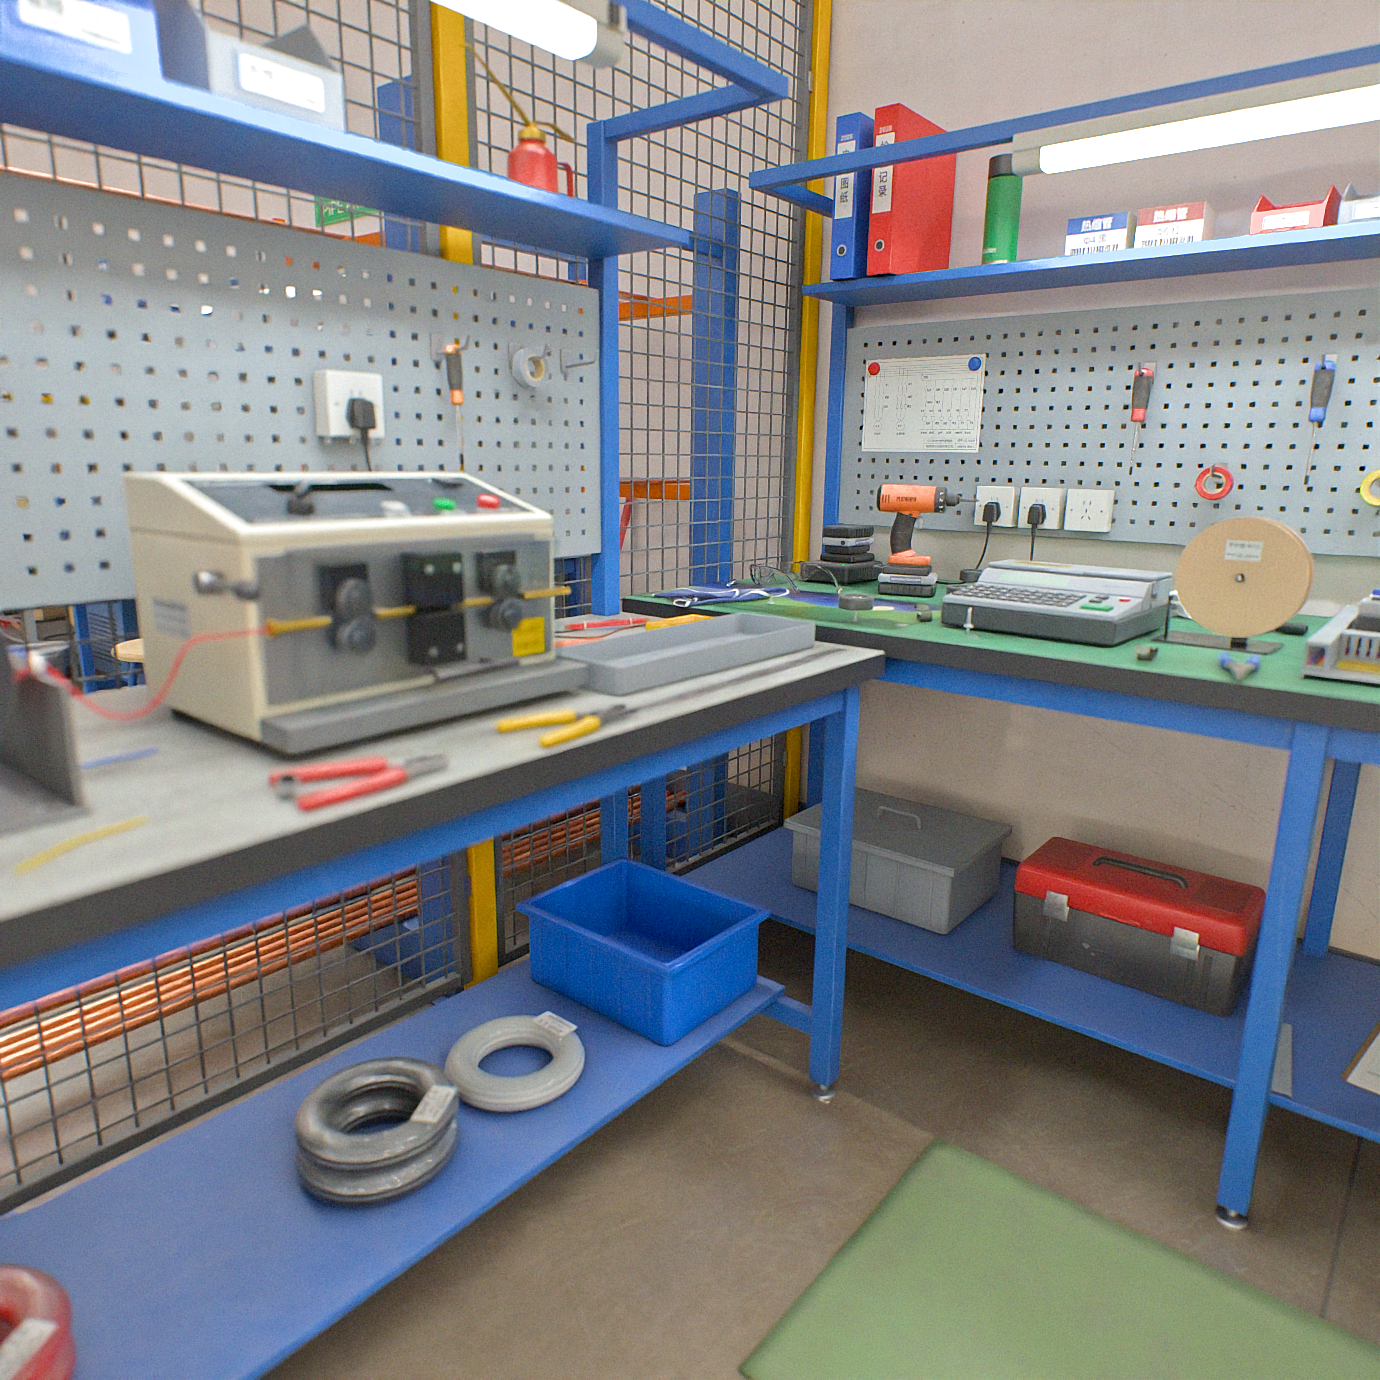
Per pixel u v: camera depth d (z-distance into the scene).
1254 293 1.843
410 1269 1.340
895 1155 1.574
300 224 3.764
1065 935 1.831
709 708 1.206
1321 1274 1.355
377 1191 1.218
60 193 1.073
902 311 2.289
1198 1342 1.242
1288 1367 1.209
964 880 1.986
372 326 1.386
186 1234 1.185
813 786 2.582
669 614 1.886
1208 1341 1.244
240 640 0.957
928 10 2.133
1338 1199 1.494
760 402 2.328
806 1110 1.679
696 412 2.396
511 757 0.979
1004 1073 1.789
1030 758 2.279
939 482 2.247
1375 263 1.722
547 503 1.693
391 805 0.861
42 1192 1.329
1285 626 1.637
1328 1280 1.345
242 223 1.226
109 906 0.689
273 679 0.964
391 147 1.147
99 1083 1.722
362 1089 1.349
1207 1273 1.348
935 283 1.994
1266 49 1.768
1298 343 1.769
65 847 0.738
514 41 2.909
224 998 1.994
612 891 1.915
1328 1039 1.624
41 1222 1.200
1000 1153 1.582
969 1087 1.748
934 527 2.274
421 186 1.248
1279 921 1.321
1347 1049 1.597
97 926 0.685
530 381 1.557
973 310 2.184
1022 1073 1.790
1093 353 1.991
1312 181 1.759
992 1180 1.516
